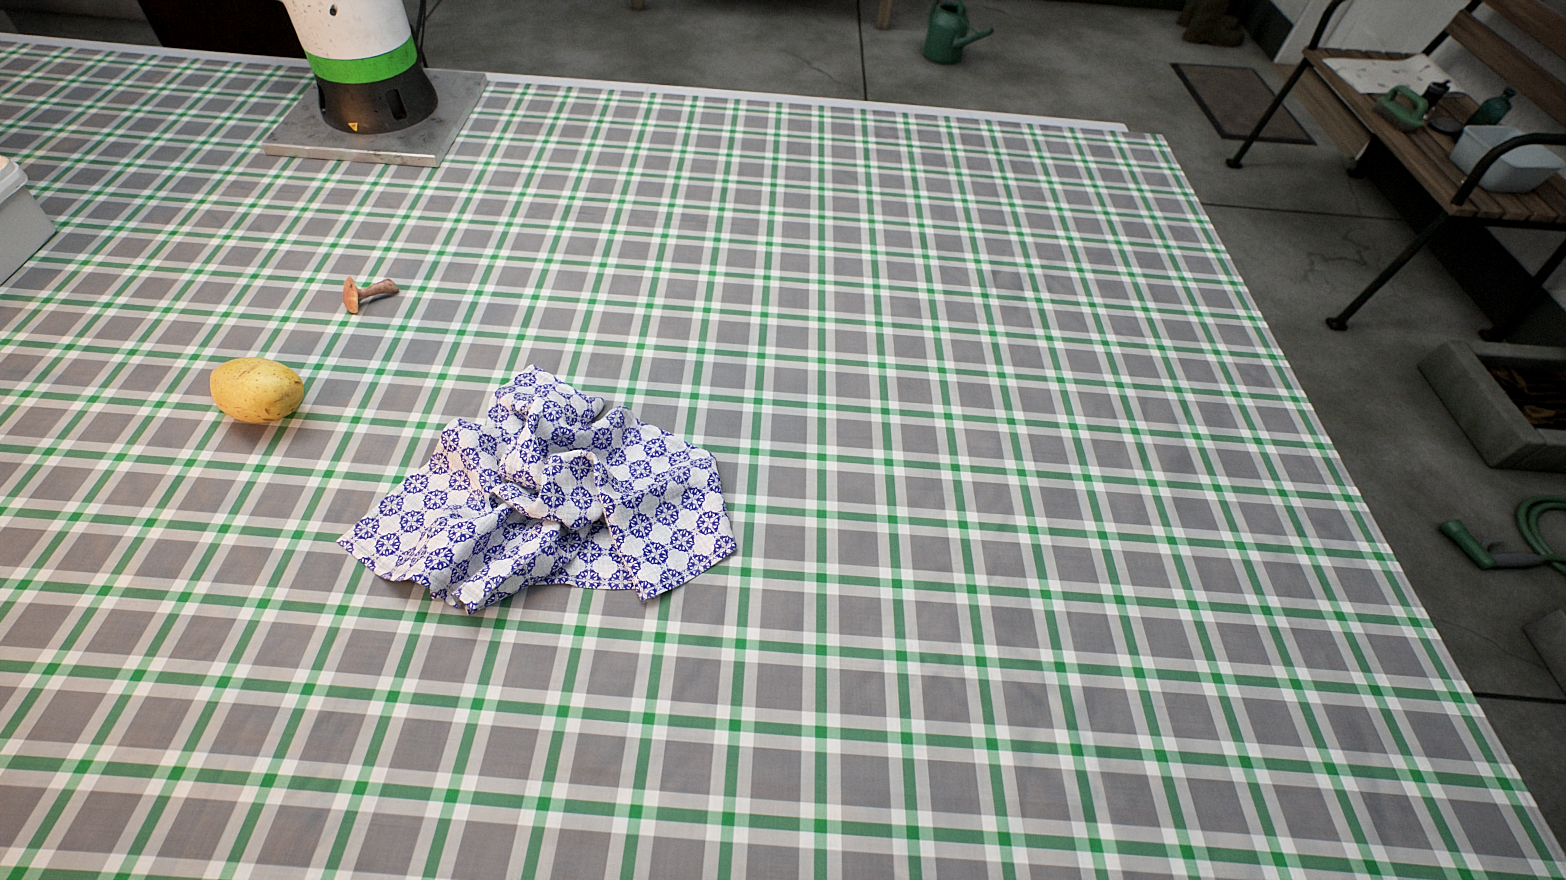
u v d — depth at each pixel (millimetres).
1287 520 697
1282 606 639
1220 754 558
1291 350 2213
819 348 808
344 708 547
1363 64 2443
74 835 488
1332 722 578
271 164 973
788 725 557
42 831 488
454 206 935
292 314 801
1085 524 683
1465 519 1851
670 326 818
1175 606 634
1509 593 1723
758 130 1084
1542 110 2249
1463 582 1735
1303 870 511
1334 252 2538
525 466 637
